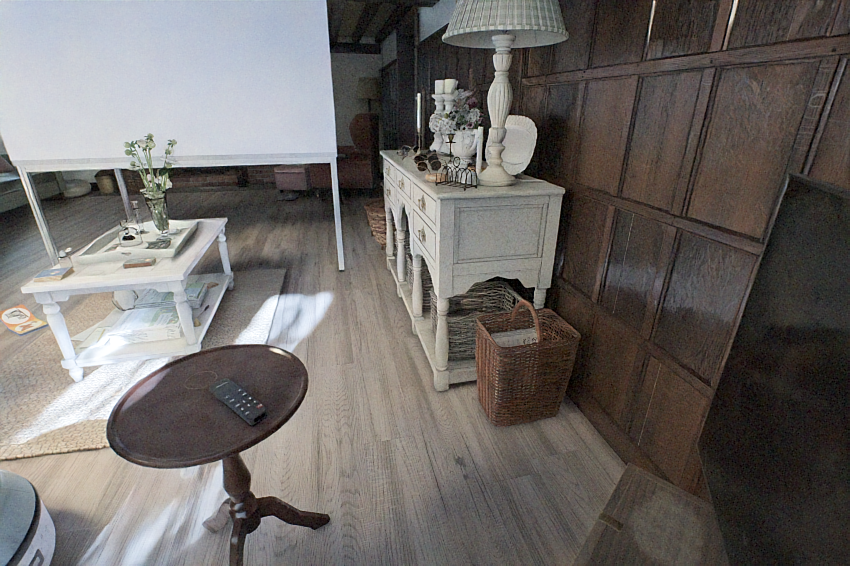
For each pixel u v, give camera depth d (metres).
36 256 3.388
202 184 6.324
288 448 1.486
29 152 2.359
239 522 1.004
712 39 0.972
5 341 2.148
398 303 2.591
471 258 1.587
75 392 1.748
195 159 2.570
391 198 2.635
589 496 1.303
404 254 2.587
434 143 2.766
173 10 2.258
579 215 1.587
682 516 0.725
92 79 2.295
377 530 1.197
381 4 3.848
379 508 1.264
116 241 2.112
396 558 1.122
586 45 1.454
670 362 1.186
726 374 0.673
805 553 0.401
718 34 0.956
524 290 2.092
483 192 1.469
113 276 1.695
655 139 1.187
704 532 0.697
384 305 2.564
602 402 1.542
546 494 1.311
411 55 4.866
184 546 1.147
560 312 1.782
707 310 1.064
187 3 2.259
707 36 0.995
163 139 2.485
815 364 0.438
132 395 0.894
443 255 1.544
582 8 1.455
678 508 0.740
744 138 0.927
